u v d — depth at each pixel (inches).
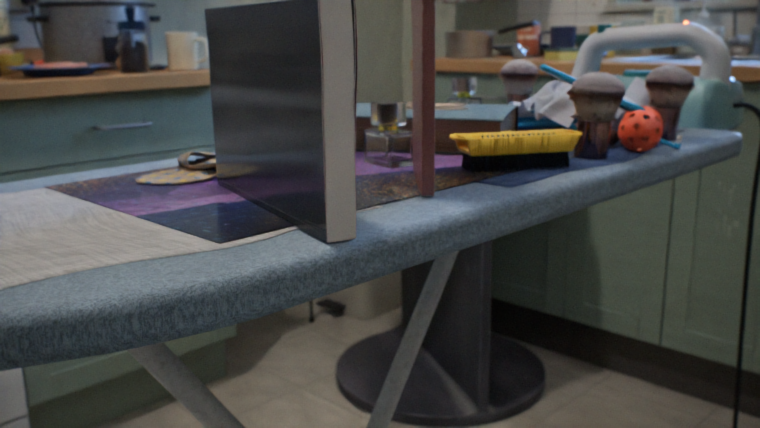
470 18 119.49
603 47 41.82
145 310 14.59
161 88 72.67
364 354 91.36
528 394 80.72
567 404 81.25
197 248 17.56
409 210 21.00
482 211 21.32
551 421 77.80
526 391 81.39
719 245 75.12
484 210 21.39
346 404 82.04
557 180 24.77
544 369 86.55
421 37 21.55
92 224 19.95
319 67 16.83
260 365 92.00
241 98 21.56
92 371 74.04
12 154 65.35
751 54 86.99
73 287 15.05
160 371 21.48
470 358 77.56
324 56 16.72
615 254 83.41
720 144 33.08
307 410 80.89
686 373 82.41
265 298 16.09
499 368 87.00
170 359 21.61
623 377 87.28
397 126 27.37
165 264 16.45
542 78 85.50
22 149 65.88
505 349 92.12
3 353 13.65
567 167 26.93
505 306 98.46
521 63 39.01
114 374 75.80
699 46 38.04
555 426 76.81
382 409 32.74
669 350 83.32
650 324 81.63
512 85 39.26
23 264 16.55
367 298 105.26
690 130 36.01
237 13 20.87
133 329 14.52
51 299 14.39
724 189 73.77
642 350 85.65
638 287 82.18
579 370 89.24
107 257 16.97
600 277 85.26
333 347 96.88
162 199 22.66
